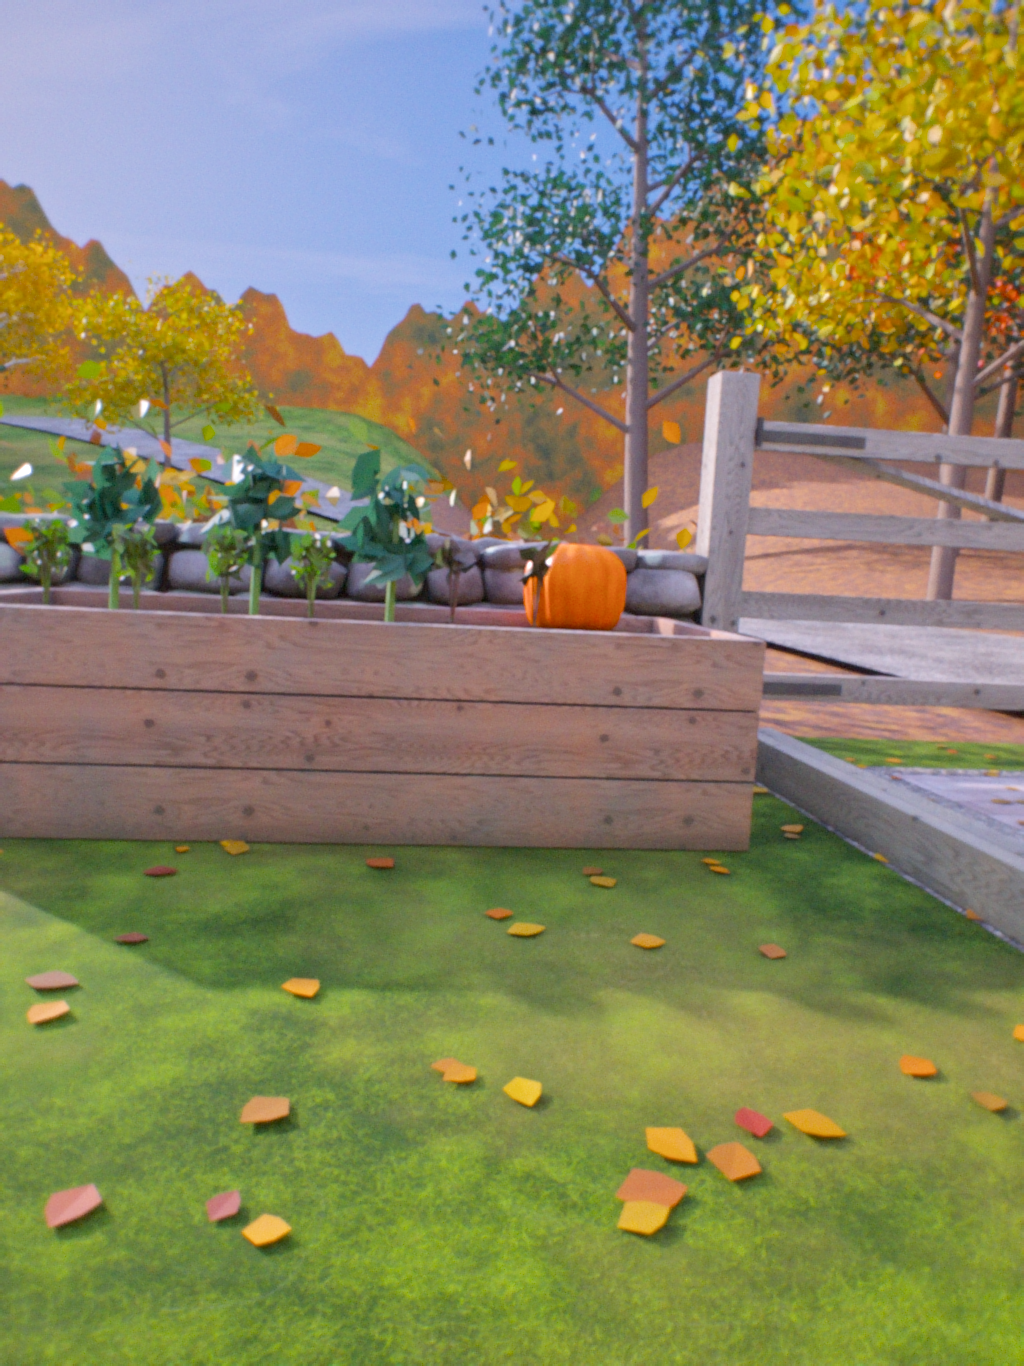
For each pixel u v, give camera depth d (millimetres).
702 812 2190
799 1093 1182
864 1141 1087
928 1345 798
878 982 1527
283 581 3091
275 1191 947
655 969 1531
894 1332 810
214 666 2022
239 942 1548
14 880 1775
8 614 1961
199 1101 1095
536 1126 1082
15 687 1981
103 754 2019
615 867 2050
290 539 2642
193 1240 874
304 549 2199
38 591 2673
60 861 1895
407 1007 1354
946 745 3855
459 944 1589
